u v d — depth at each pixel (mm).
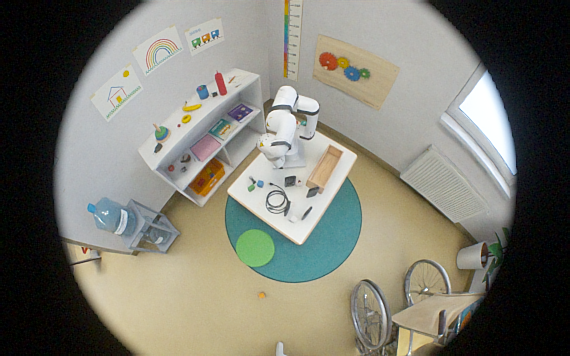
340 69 1149
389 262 1329
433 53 574
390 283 1243
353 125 1581
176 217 1484
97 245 762
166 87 839
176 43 672
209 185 1509
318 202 1033
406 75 845
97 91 425
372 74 1013
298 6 821
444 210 1348
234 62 1185
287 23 1008
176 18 534
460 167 984
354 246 1402
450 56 496
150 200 1230
